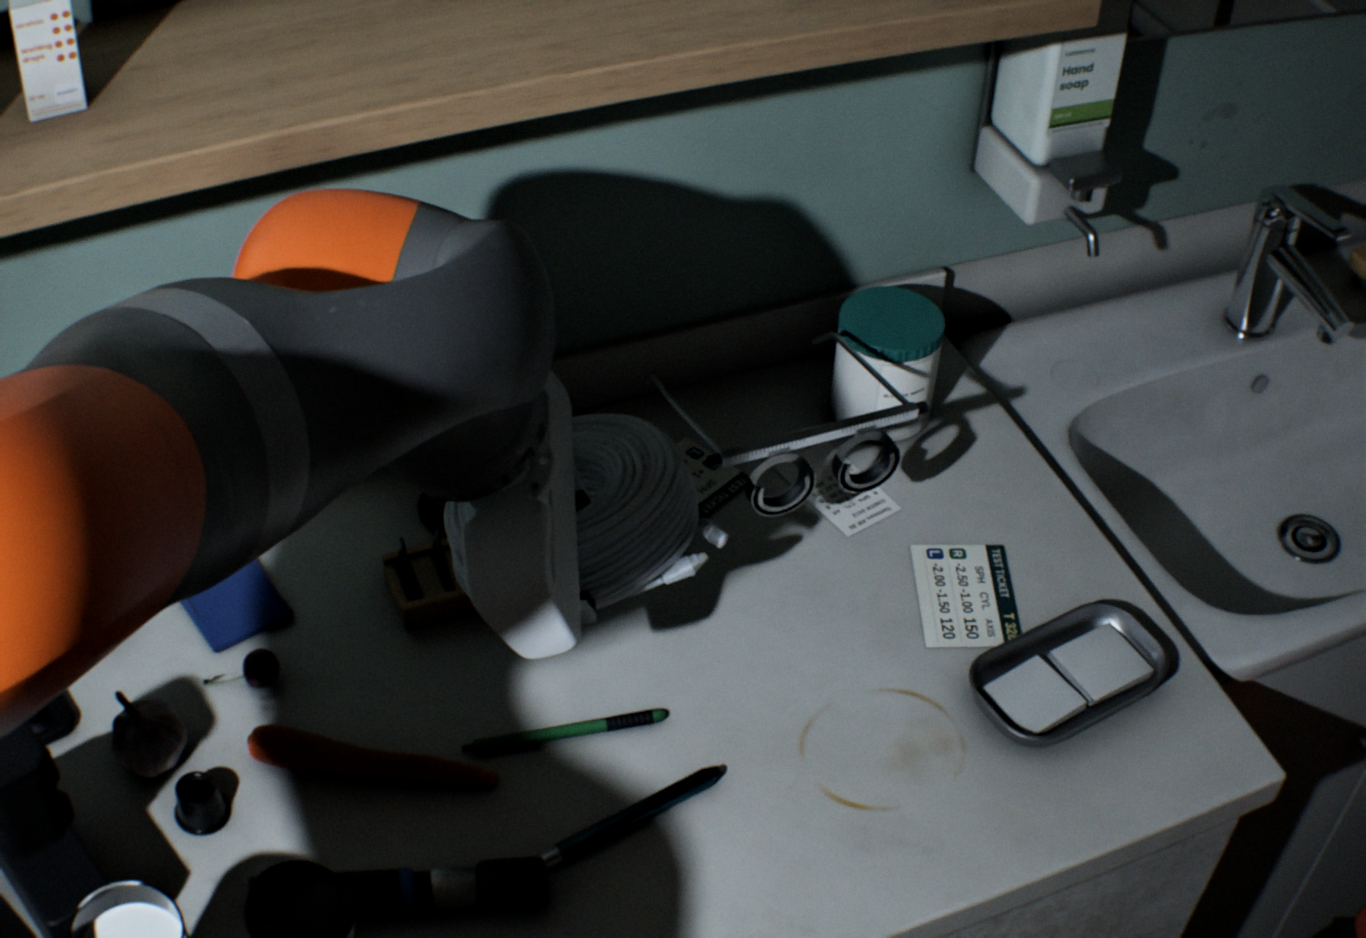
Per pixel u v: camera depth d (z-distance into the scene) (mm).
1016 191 1388
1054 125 1335
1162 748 1207
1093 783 1184
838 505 1378
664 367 1454
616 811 1156
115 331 705
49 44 931
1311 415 1675
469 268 865
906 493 1392
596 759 1188
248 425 727
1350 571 1564
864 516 1370
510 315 880
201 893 1087
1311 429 1682
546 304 921
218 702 1207
